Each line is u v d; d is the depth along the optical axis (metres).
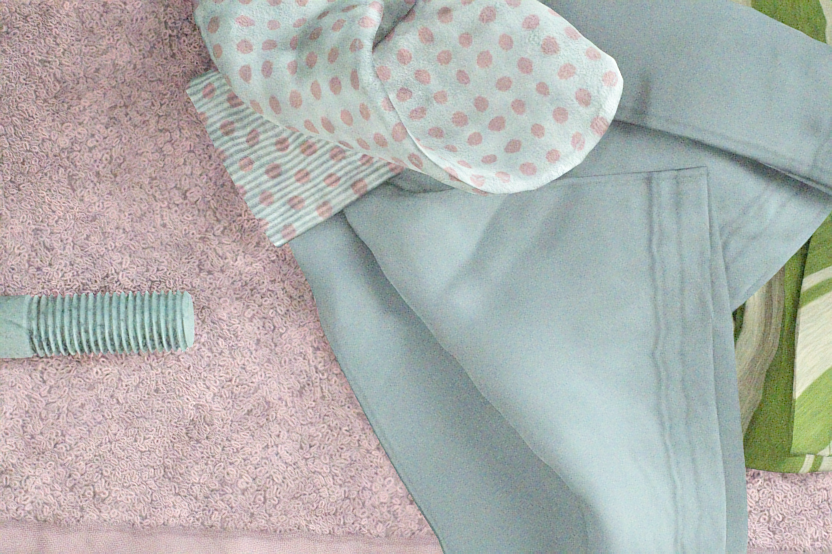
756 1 0.592
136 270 0.597
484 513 0.591
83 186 0.598
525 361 0.575
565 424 0.575
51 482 0.594
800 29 0.588
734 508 0.589
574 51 0.564
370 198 0.587
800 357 0.577
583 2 0.578
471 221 0.585
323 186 0.586
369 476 0.594
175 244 0.597
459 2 0.569
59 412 0.595
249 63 0.575
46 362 0.596
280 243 0.588
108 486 0.594
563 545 0.590
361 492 0.594
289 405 0.595
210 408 0.595
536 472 0.592
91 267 0.597
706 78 0.573
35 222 0.598
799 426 0.578
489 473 0.592
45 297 0.585
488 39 0.568
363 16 0.567
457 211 0.583
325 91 0.565
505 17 0.566
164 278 0.597
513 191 0.564
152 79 0.600
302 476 0.594
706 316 0.580
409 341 0.593
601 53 0.567
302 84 0.569
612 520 0.568
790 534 0.594
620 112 0.579
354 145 0.571
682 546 0.584
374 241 0.585
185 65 0.600
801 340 0.576
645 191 0.578
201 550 0.593
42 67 0.600
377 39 0.588
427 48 0.576
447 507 0.592
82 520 0.594
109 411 0.595
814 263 0.579
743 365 0.587
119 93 0.599
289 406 0.595
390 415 0.593
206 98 0.593
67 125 0.599
